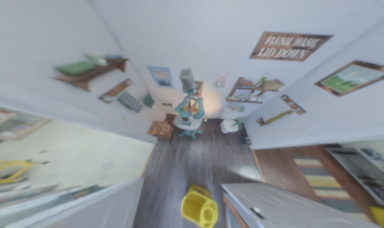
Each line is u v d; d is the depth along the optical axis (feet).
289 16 2.145
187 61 3.309
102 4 2.115
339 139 2.570
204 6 2.066
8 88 1.272
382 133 1.988
